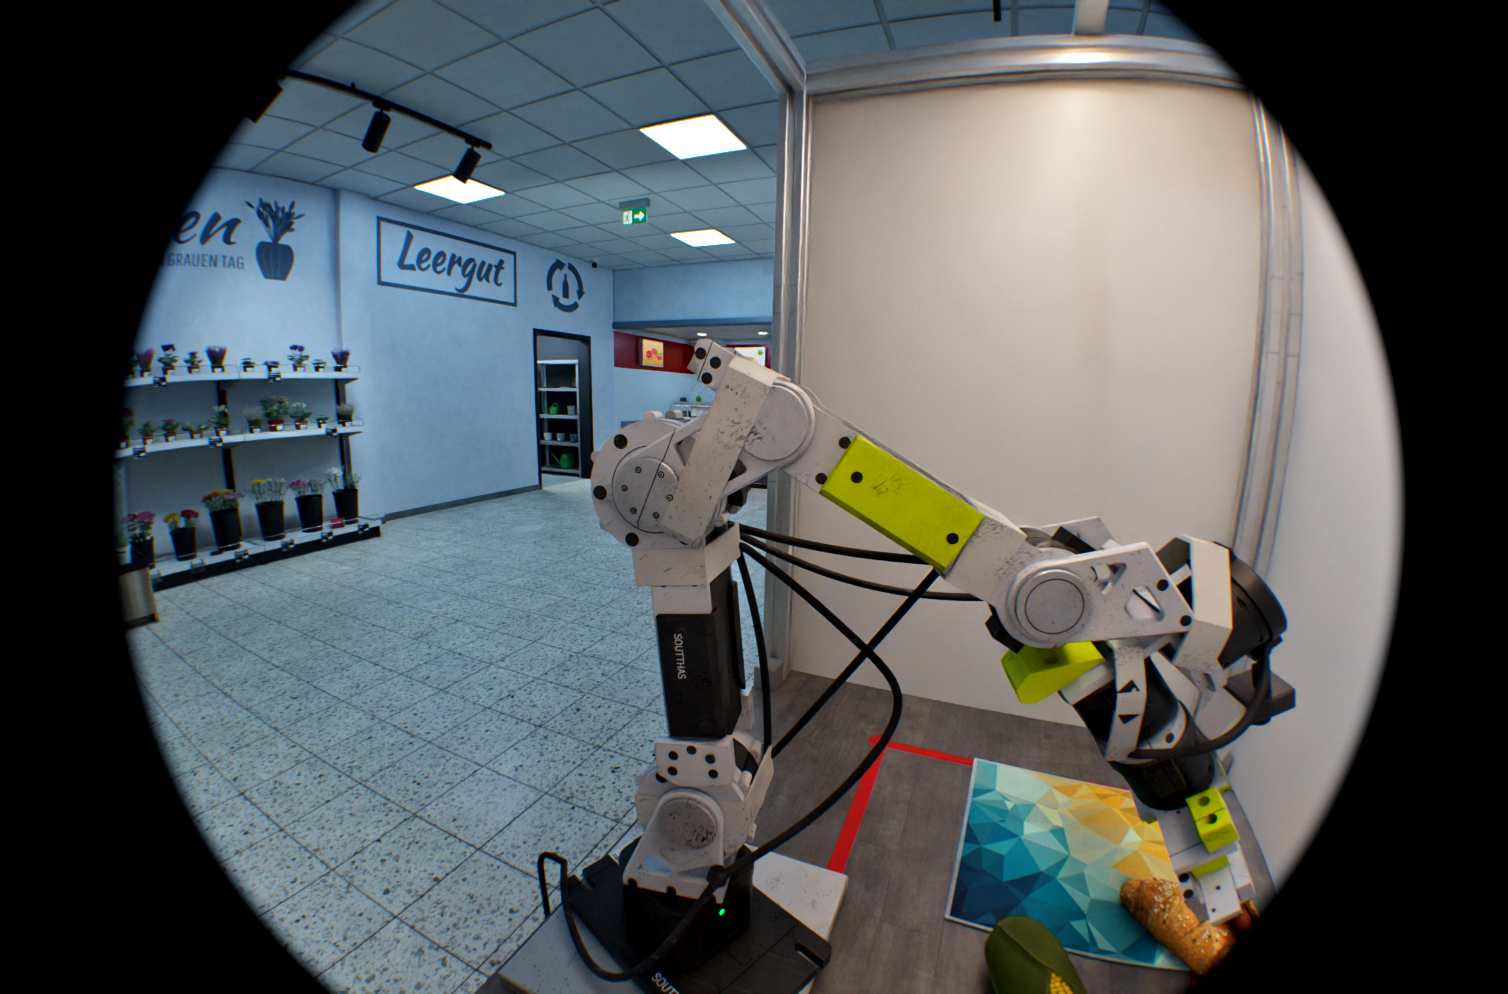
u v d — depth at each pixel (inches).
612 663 108.90
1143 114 23.80
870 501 12.15
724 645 14.36
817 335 32.07
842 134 29.51
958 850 21.30
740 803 14.46
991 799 24.28
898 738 29.20
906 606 15.22
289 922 45.91
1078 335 26.96
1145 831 21.65
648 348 373.23
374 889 53.24
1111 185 25.07
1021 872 20.02
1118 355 26.40
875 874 20.28
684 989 14.67
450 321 235.91
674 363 412.33
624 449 13.19
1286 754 19.55
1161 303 25.21
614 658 110.99
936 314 29.42
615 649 114.94
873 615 33.69
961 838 21.95
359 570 156.85
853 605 34.07
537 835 64.17
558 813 68.19
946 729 30.04
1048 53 23.67
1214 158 22.94
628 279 332.53
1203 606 11.33
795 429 11.96
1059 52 23.70
